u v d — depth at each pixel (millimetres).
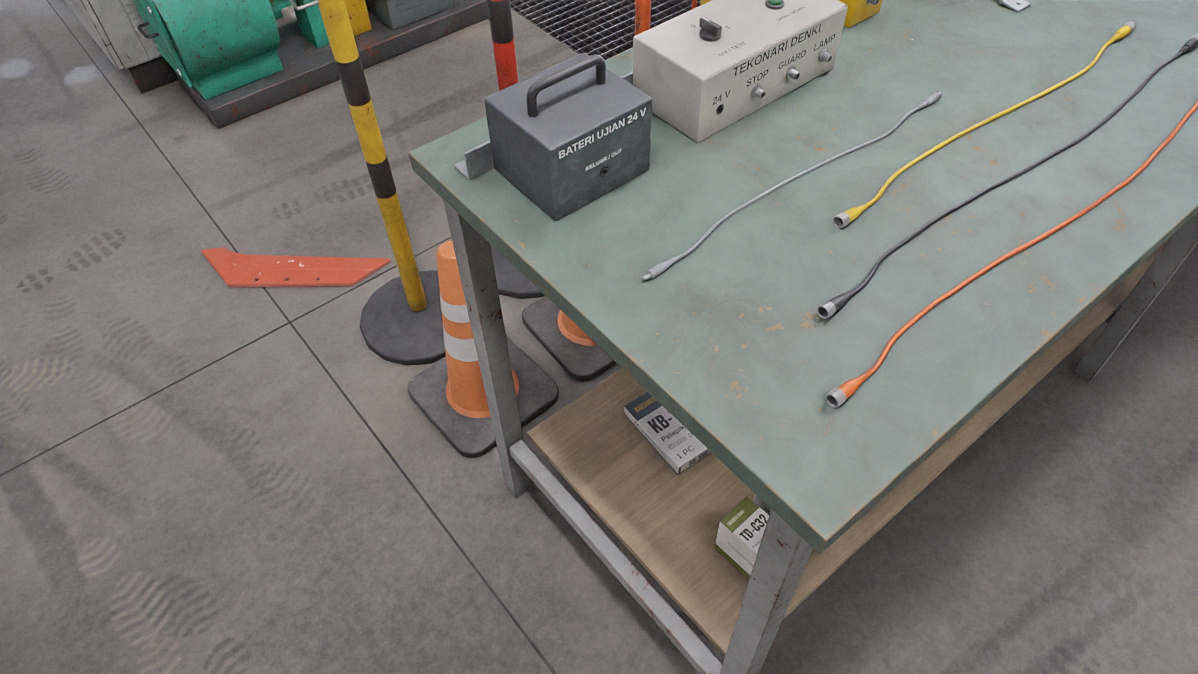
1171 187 970
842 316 847
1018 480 1682
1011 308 851
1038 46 1173
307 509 1665
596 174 943
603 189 969
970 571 1557
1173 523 1614
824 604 1520
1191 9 1232
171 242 2186
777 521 785
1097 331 1934
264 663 1467
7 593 1560
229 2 2311
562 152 882
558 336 1923
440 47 2794
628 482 1448
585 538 1413
